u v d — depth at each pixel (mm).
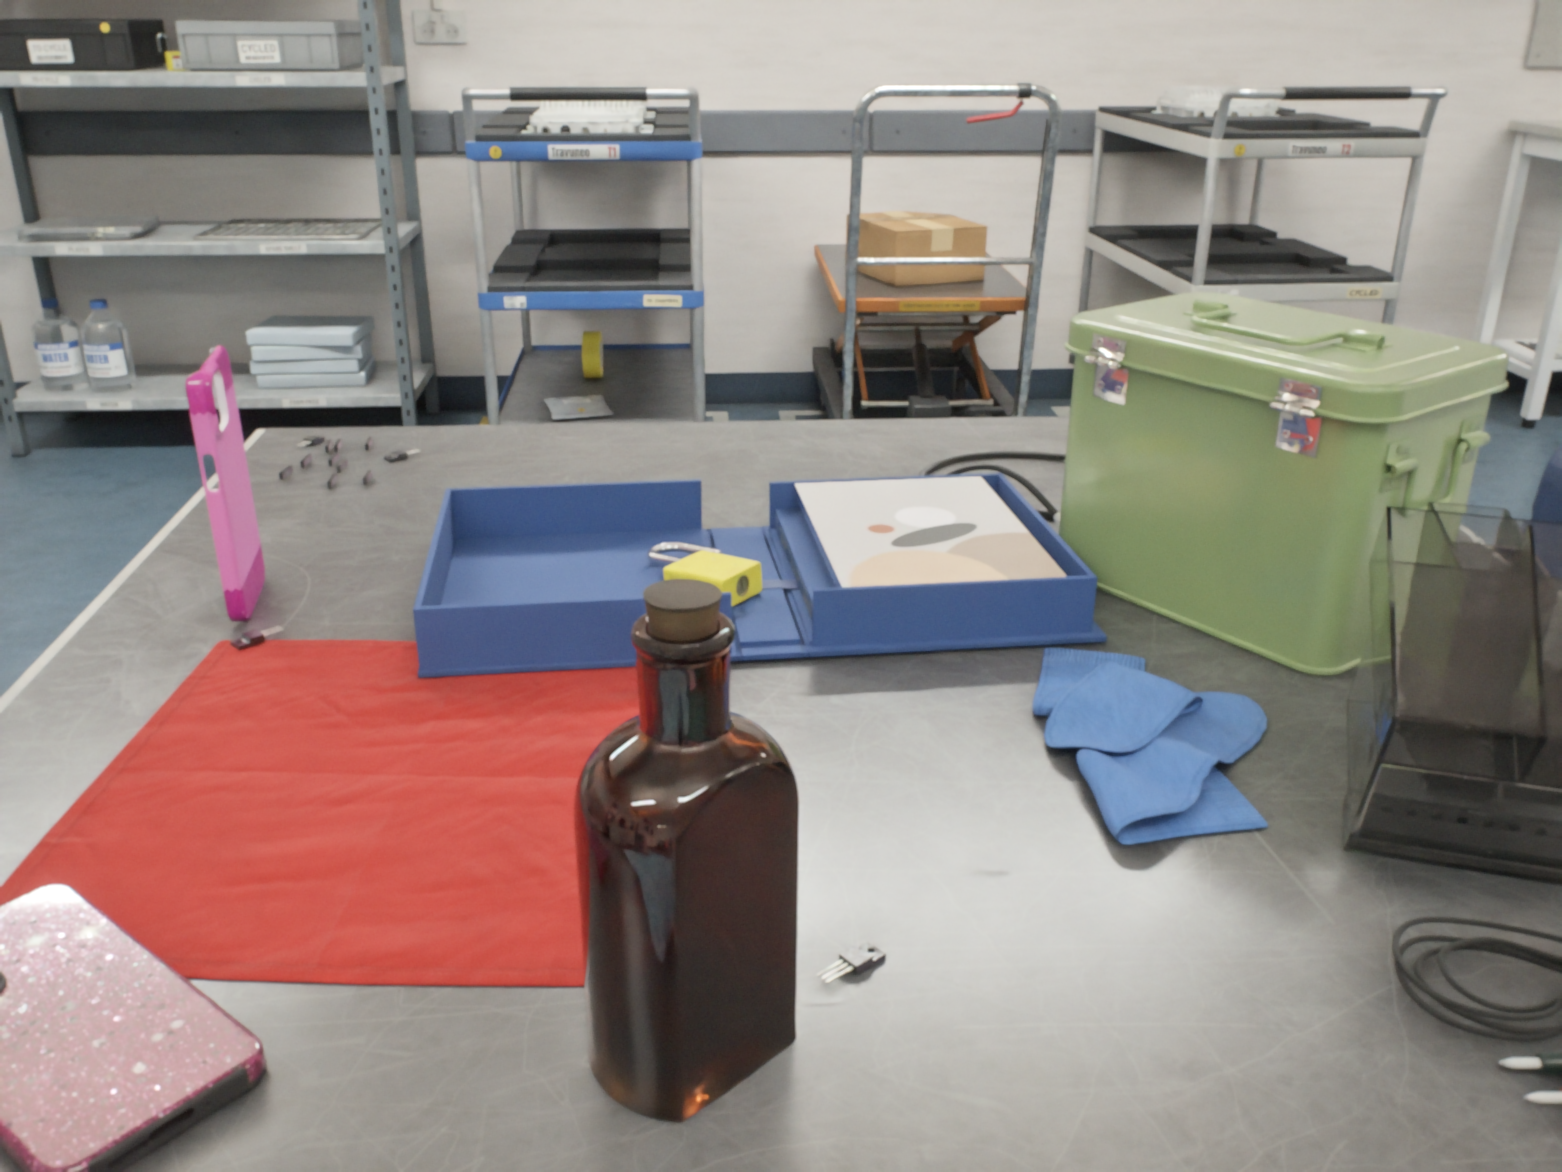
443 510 857
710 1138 440
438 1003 498
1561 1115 450
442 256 4131
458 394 4300
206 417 743
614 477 1043
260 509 975
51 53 3487
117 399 3801
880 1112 451
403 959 520
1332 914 549
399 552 901
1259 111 3725
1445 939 526
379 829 600
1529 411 4119
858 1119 448
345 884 563
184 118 3910
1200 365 744
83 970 496
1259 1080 464
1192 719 692
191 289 4123
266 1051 476
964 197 4160
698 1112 450
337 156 3998
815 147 4053
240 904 551
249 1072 455
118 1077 448
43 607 2900
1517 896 560
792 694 720
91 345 3786
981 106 4057
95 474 3703
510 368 4281
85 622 799
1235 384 729
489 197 4072
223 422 774
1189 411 763
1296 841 596
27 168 3899
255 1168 428
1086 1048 478
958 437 1140
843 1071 468
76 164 3962
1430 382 691
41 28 3460
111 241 3663
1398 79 4102
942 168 4122
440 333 4224
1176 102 3803
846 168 4104
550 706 705
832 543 814
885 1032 485
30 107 3893
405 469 1059
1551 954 504
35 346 3812
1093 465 828
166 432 4059
